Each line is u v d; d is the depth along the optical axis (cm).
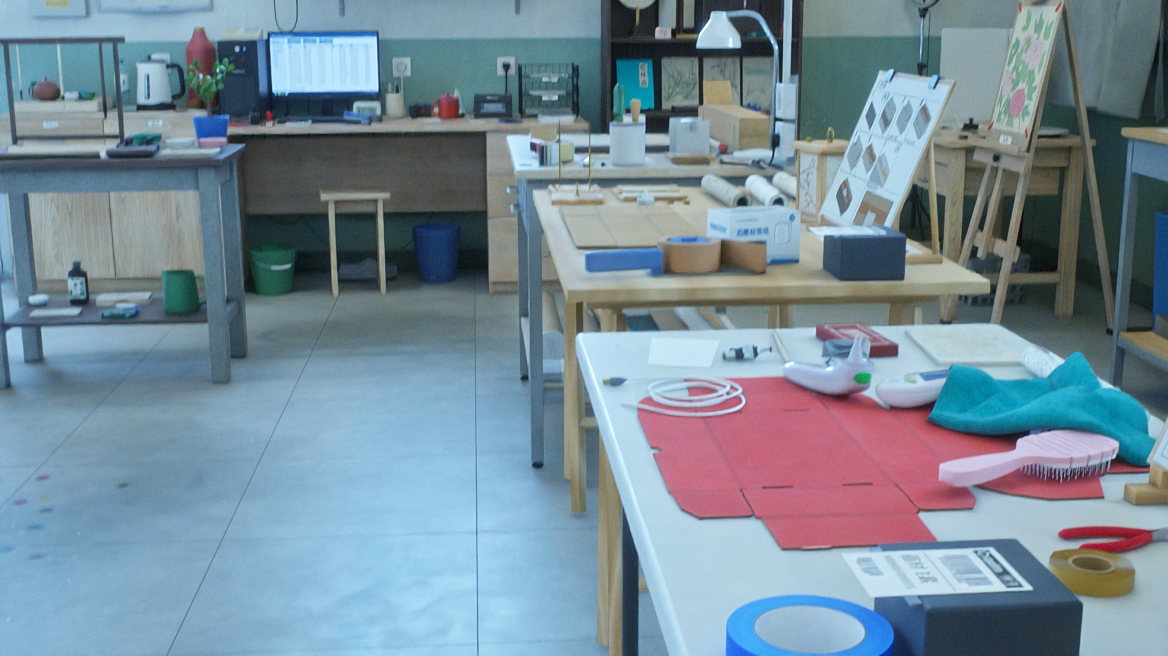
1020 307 572.2
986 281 224.9
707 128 366.6
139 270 608.4
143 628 274.6
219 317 454.1
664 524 126.6
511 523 331.3
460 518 334.7
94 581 297.7
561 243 263.8
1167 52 545.8
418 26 638.2
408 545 317.7
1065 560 113.6
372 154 638.8
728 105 440.7
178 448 390.0
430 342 515.9
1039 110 485.2
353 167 639.4
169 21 628.6
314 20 633.8
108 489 356.1
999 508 130.1
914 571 96.5
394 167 641.0
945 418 153.9
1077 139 536.1
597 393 171.3
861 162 264.6
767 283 223.5
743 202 308.1
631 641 201.3
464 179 644.9
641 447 149.3
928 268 236.1
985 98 618.7
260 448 389.8
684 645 102.3
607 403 166.3
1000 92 514.8
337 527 329.1
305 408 429.5
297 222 653.8
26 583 296.6
